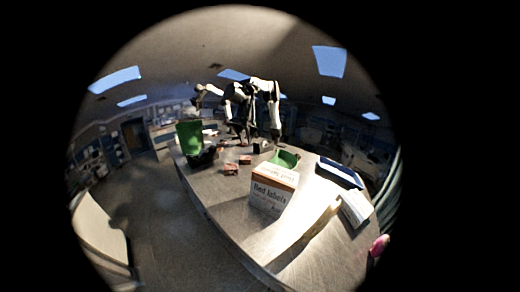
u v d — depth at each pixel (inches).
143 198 50.63
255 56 40.10
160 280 14.76
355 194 6.28
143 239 27.47
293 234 6.06
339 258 2.71
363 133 68.82
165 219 40.07
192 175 13.89
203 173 14.29
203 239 33.85
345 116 91.97
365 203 4.50
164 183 66.28
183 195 56.09
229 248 23.20
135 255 19.05
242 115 12.12
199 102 25.03
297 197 9.49
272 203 7.19
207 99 197.55
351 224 4.42
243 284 18.52
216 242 33.06
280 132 24.12
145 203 47.14
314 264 3.42
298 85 80.12
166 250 26.69
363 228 3.22
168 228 36.04
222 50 33.12
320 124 149.81
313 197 9.13
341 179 10.26
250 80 9.41
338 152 137.07
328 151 141.97
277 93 15.02
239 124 13.61
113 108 47.40
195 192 10.81
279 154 18.90
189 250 28.90
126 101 56.41
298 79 63.58
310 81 56.92
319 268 2.97
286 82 82.36
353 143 98.41
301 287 2.33
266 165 7.94
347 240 3.54
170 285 14.47
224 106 33.08
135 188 58.98
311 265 3.45
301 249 4.81
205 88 23.65
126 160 127.15
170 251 26.79
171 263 22.47
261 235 6.45
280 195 6.35
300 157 15.96
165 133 92.72
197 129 18.27
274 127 23.08
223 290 16.58
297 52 22.11
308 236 4.06
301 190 10.38
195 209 47.47
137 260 17.57
